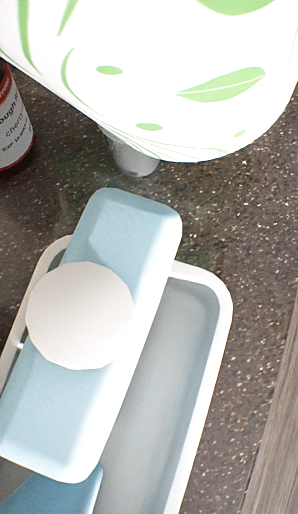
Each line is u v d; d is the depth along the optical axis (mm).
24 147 271
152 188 286
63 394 101
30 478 155
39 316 91
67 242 243
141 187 287
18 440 97
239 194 286
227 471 228
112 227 116
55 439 97
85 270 95
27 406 100
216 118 64
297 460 1041
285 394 1099
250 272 268
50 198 283
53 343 89
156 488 219
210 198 285
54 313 91
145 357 247
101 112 62
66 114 306
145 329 113
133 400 239
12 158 268
